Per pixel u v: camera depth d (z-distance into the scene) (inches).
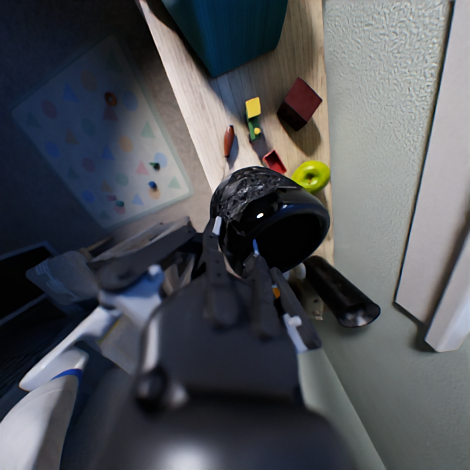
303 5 9.63
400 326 12.15
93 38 26.66
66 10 25.24
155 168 36.45
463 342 8.08
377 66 8.15
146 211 41.58
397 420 16.29
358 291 12.28
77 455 31.04
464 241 6.59
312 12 9.76
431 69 6.22
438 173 6.77
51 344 38.01
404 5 6.35
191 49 10.74
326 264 16.24
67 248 48.56
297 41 10.40
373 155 10.05
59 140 34.22
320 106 12.00
